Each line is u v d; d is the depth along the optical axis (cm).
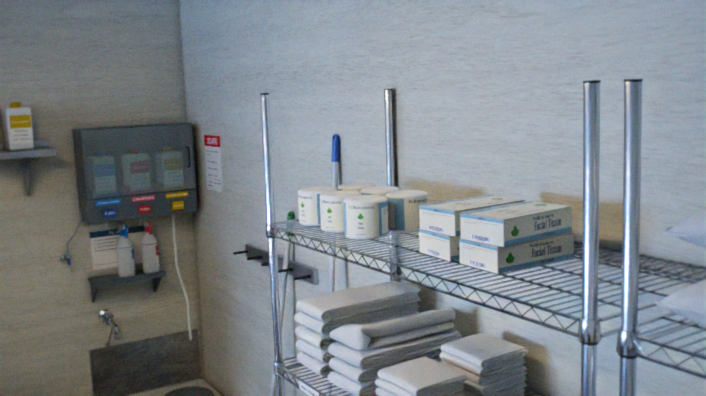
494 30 192.8
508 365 185.5
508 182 194.6
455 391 177.0
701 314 100.6
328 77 267.6
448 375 176.8
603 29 163.4
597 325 116.8
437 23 212.2
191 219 407.6
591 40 166.6
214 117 365.6
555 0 174.2
